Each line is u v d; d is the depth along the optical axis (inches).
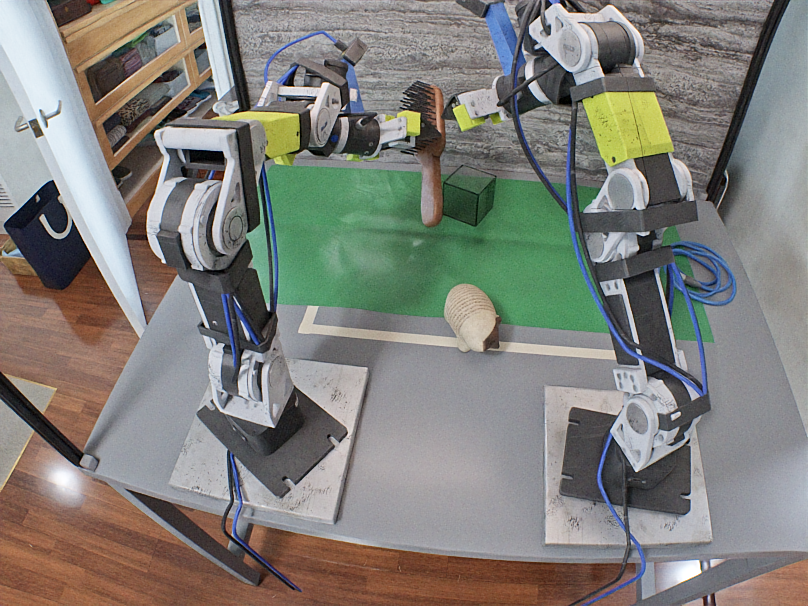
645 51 32.34
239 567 42.97
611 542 20.21
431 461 24.34
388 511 22.52
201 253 14.96
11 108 69.21
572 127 17.96
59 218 76.91
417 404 26.70
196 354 29.12
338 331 30.32
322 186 41.23
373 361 28.74
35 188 83.35
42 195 78.87
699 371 27.49
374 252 35.23
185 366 28.48
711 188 39.03
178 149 15.74
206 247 15.18
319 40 35.90
